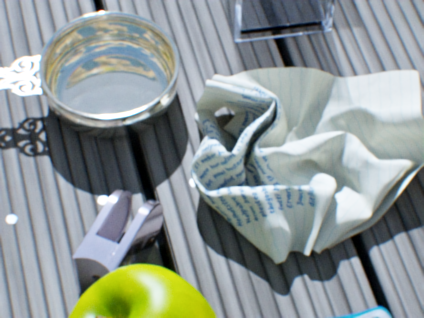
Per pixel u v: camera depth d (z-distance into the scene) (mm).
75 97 800
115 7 855
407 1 860
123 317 609
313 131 782
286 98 781
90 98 799
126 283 607
